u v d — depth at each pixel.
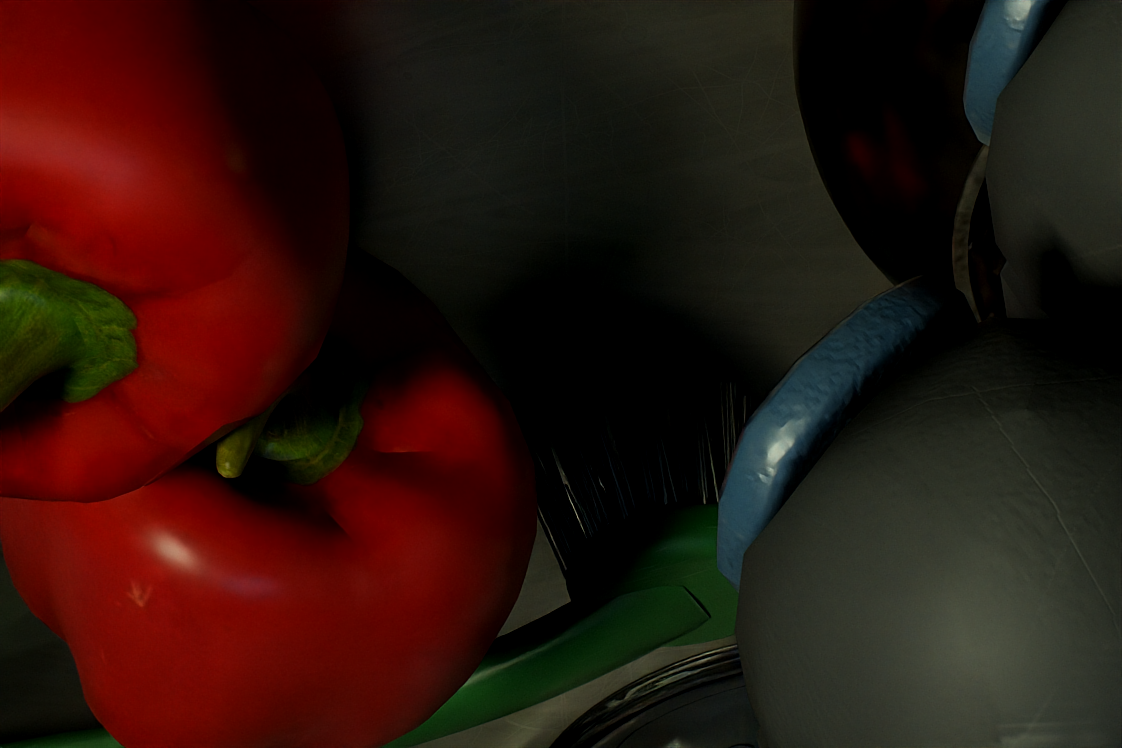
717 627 0.566
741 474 0.105
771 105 0.508
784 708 0.105
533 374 0.552
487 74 0.486
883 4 0.410
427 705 0.481
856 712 0.101
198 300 0.397
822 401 0.104
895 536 0.100
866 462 0.102
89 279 0.399
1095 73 0.113
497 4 0.474
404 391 0.476
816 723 0.103
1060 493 0.098
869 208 0.430
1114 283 0.115
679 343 0.555
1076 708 0.097
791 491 0.105
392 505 0.460
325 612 0.452
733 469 0.106
